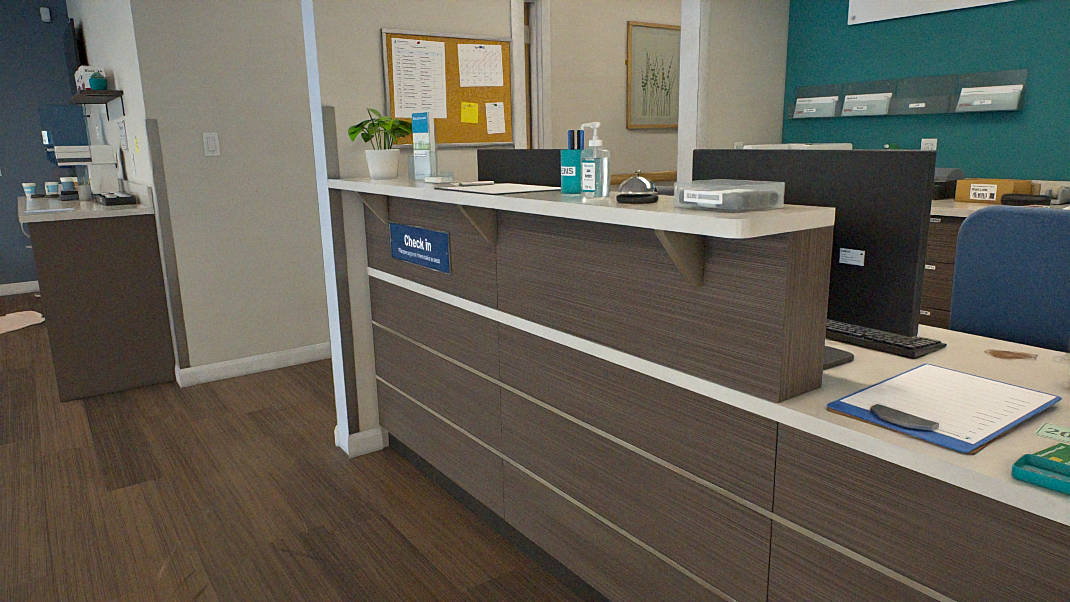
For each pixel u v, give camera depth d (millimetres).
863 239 1302
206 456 2782
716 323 1315
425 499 2415
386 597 1901
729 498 1352
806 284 1216
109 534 2237
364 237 2632
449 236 2101
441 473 2475
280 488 2512
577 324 1660
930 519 1038
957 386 1248
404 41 2580
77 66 5018
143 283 3522
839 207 1335
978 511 981
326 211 2572
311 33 2434
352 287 2638
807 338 1246
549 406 1801
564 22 4569
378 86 2564
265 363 3805
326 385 3564
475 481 2200
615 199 1476
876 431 1106
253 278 3704
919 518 1052
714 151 1575
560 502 1829
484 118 2829
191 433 3006
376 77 2554
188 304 3542
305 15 2455
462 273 2074
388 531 2222
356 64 2504
